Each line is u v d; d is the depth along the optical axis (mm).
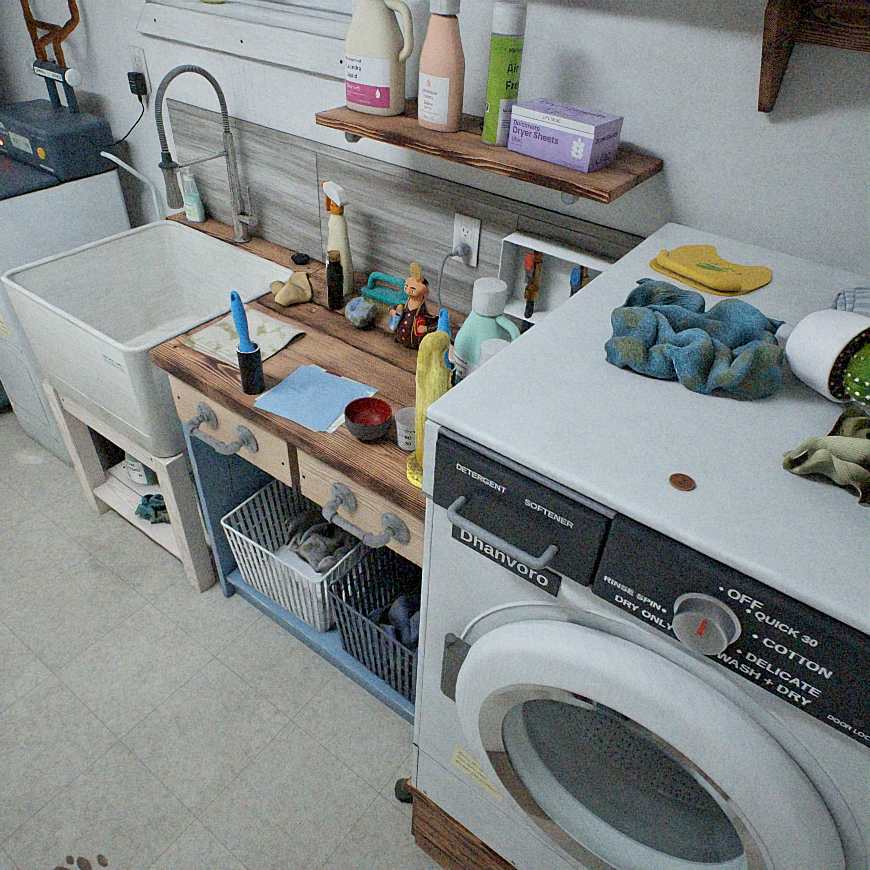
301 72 1647
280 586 1992
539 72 1299
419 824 1455
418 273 1459
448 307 1718
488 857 1312
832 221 1128
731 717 675
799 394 803
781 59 1013
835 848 675
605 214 1360
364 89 1359
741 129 1142
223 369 1456
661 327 829
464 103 1427
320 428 1309
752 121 1127
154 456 1767
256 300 1700
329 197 1625
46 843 1534
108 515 2319
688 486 665
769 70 1000
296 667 1904
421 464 1192
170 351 1501
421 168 1574
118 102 2149
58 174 2023
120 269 2051
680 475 677
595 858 932
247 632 1985
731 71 1110
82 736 1726
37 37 2181
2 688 1817
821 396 802
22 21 2247
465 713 948
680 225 1203
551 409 757
